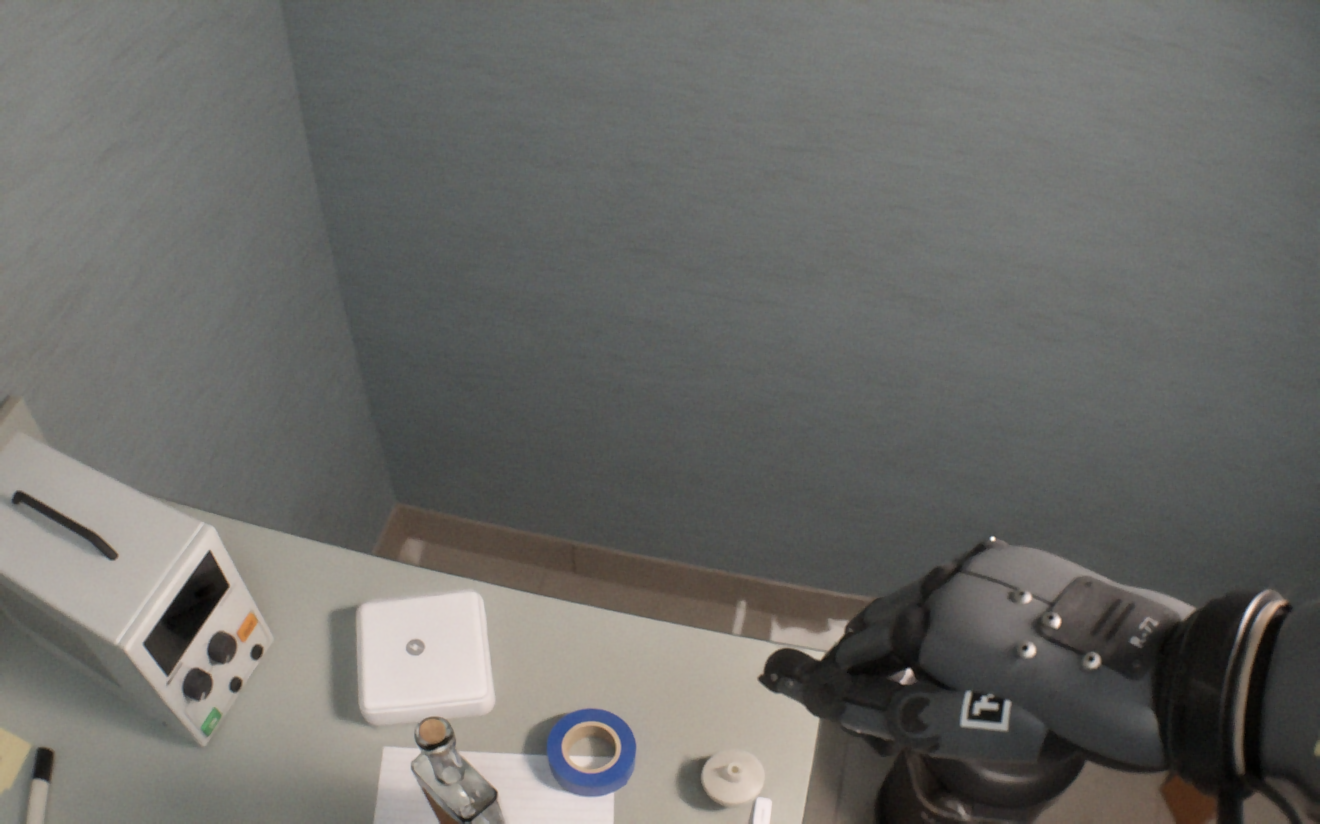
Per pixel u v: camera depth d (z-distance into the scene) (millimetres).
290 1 1091
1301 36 827
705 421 1473
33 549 587
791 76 1042
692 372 1406
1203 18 856
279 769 651
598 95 1114
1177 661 252
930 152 1068
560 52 1082
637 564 1773
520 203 1255
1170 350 1174
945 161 1072
